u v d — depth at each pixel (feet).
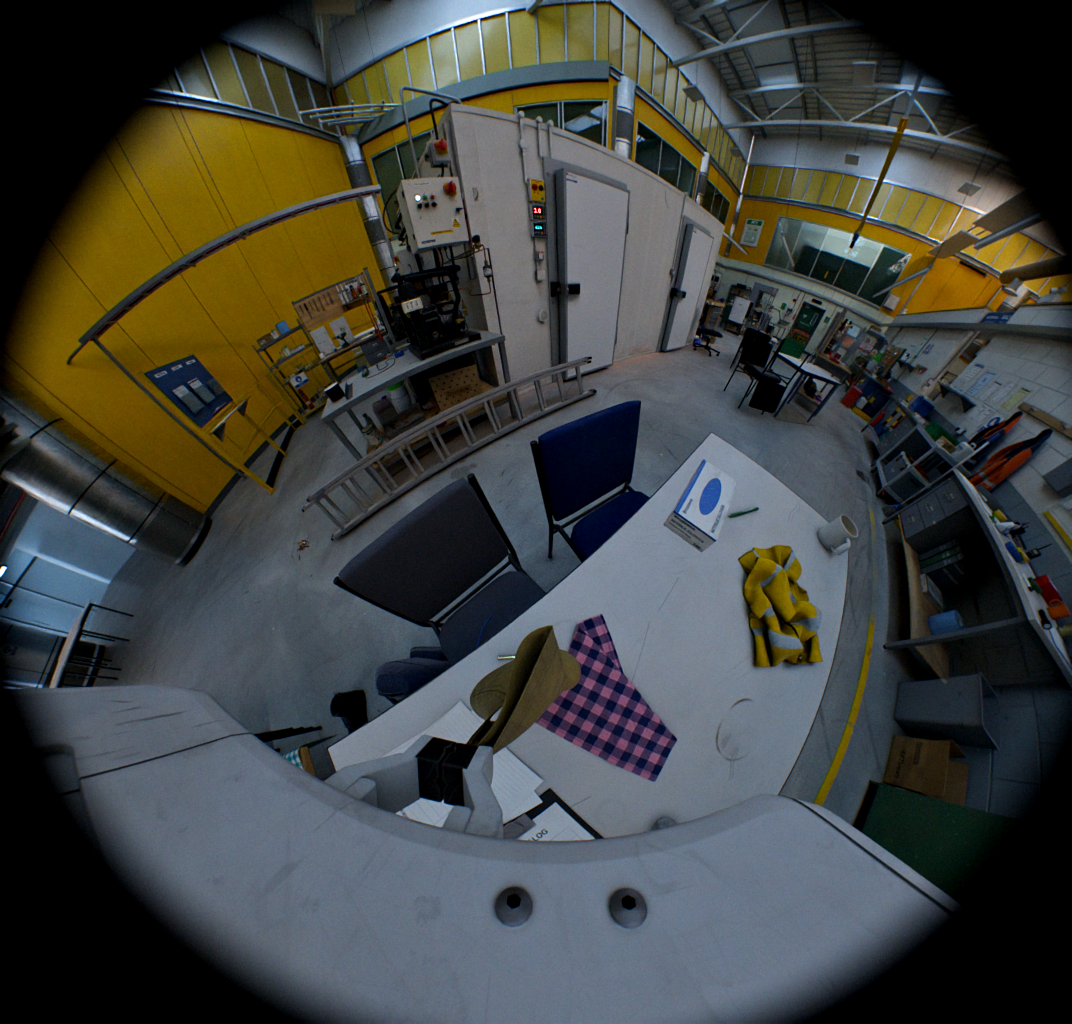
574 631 1.283
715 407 7.066
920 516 2.242
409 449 4.766
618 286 5.861
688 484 1.790
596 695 1.045
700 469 1.718
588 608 1.362
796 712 0.745
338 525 4.177
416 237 2.365
